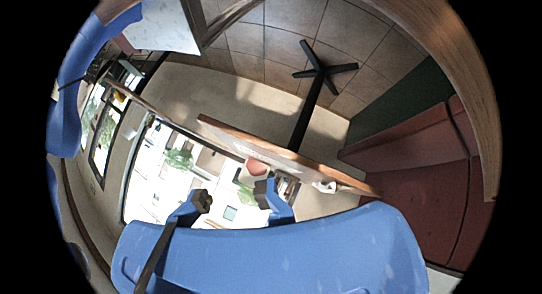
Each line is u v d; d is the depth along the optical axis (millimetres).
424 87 382
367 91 876
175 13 144
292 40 757
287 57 930
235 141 519
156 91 1357
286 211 76
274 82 1307
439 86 276
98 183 1051
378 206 53
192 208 101
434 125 295
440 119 258
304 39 705
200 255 51
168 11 135
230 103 1350
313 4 450
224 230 64
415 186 576
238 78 1408
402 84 575
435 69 283
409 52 397
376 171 1040
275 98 1378
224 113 1328
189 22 177
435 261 188
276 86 1360
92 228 596
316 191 1234
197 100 1345
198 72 1415
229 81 1398
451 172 316
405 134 463
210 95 1360
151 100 1332
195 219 103
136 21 131
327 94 1153
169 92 1357
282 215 74
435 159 423
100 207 975
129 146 1212
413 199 557
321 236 51
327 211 1203
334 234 50
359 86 878
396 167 774
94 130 1189
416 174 596
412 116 470
